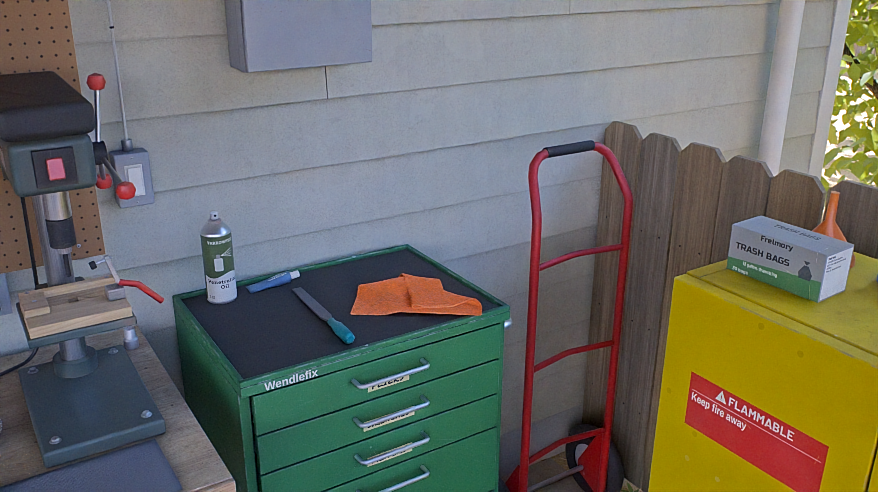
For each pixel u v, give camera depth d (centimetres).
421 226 219.8
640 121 254.0
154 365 163.7
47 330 129.6
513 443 270.9
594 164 247.6
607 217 251.4
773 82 273.0
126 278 179.9
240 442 154.2
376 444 169.1
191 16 169.6
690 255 226.0
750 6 265.9
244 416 151.2
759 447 148.0
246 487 157.0
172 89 172.2
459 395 177.9
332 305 179.2
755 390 146.5
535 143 233.0
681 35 251.6
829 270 145.4
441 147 214.4
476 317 173.2
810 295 147.4
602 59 236.2
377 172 207.0
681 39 252.0
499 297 242.6
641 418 255.7
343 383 159.5
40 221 143.2
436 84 207.5
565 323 262.3
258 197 191.1
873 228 178.9
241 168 185.9
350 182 203.4
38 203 142.0
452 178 220.1
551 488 267.7
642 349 249.5
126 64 166.0
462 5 204.8
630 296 249.6
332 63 177.9
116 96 166.4
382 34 195.9
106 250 174.9
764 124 279.4
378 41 195.8
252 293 184.8
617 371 261.6
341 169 201.2
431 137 211.9
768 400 144.4
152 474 129.4
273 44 169.3
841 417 132.4
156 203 178.4
